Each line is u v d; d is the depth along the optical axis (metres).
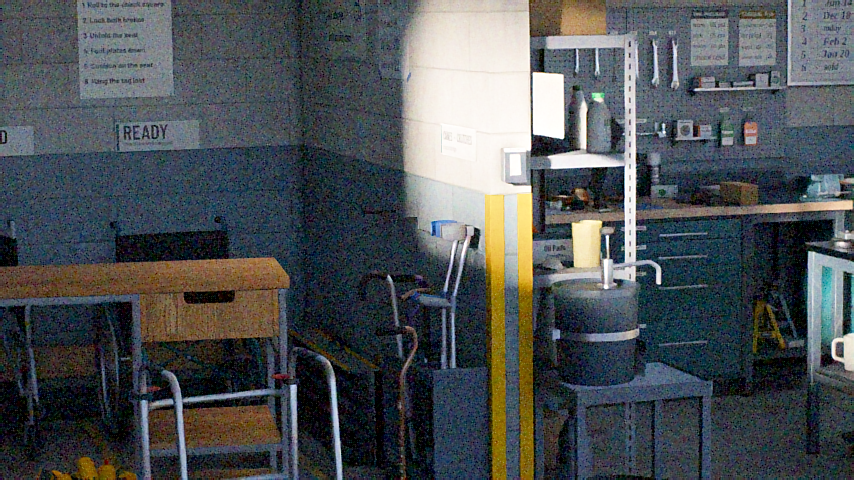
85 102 8.428
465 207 6.541
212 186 8.642
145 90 8.498
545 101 6.156
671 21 9.202
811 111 9.513
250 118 8.660
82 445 8.051
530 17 6.457
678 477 7.363
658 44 9.195
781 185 9.487
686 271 8.695
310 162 8.624
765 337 8.967
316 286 8.633
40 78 8.357
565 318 6.188
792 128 9.492
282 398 6.018
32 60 8.337
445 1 6.637
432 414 6.350
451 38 6.594
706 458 6.225
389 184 7.419
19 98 8.339
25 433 7.802
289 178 8.746
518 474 6.427
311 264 8.703
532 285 6.476
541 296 7.457
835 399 8.764
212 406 8.757
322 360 5.529
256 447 6.022
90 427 8.396
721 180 9.384
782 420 8.340
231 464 7.681
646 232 8.613
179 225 8.617
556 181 9.122
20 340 7.969
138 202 8.549
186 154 8.590
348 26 7.878
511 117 6.276
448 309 6.379
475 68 6.367
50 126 8.393
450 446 6.370
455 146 6.598
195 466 7.654
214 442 5.998
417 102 7.012
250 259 6.414
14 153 8.355
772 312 9.285
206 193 8.638
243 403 8.020
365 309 7.850
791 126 9.489
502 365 6.361
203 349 8.692
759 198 9.010
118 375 7.906
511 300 6.349
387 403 6.902
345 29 7.925
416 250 7.118
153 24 8.476
